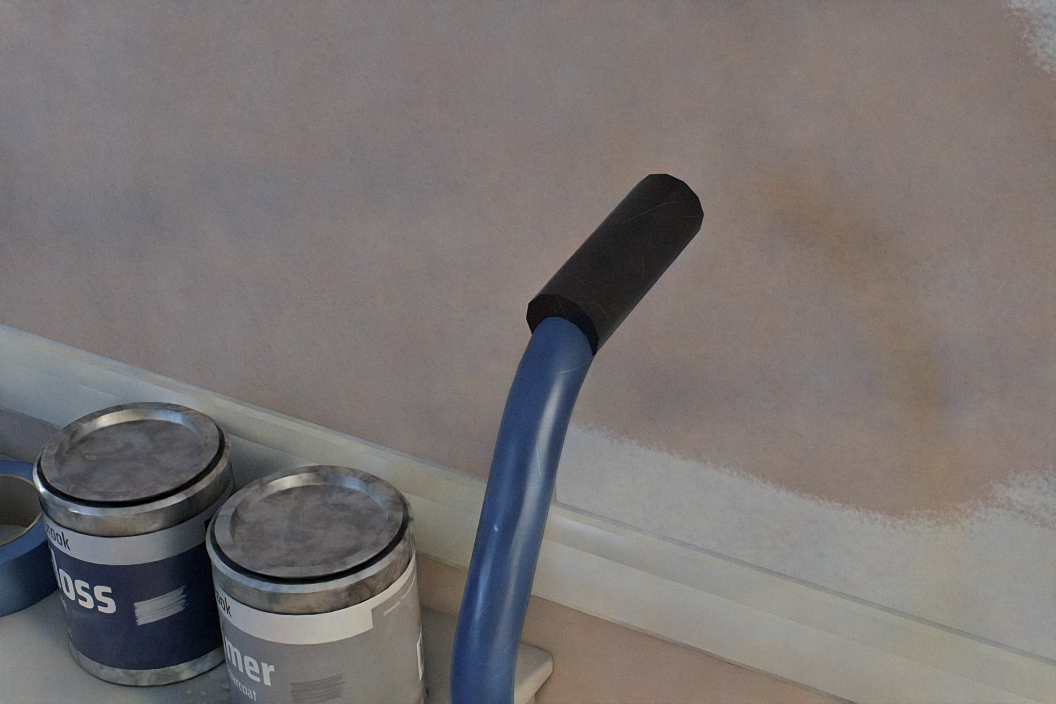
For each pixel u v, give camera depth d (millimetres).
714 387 845
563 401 680
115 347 1064
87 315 1064
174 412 983
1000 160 717
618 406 881
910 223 751
